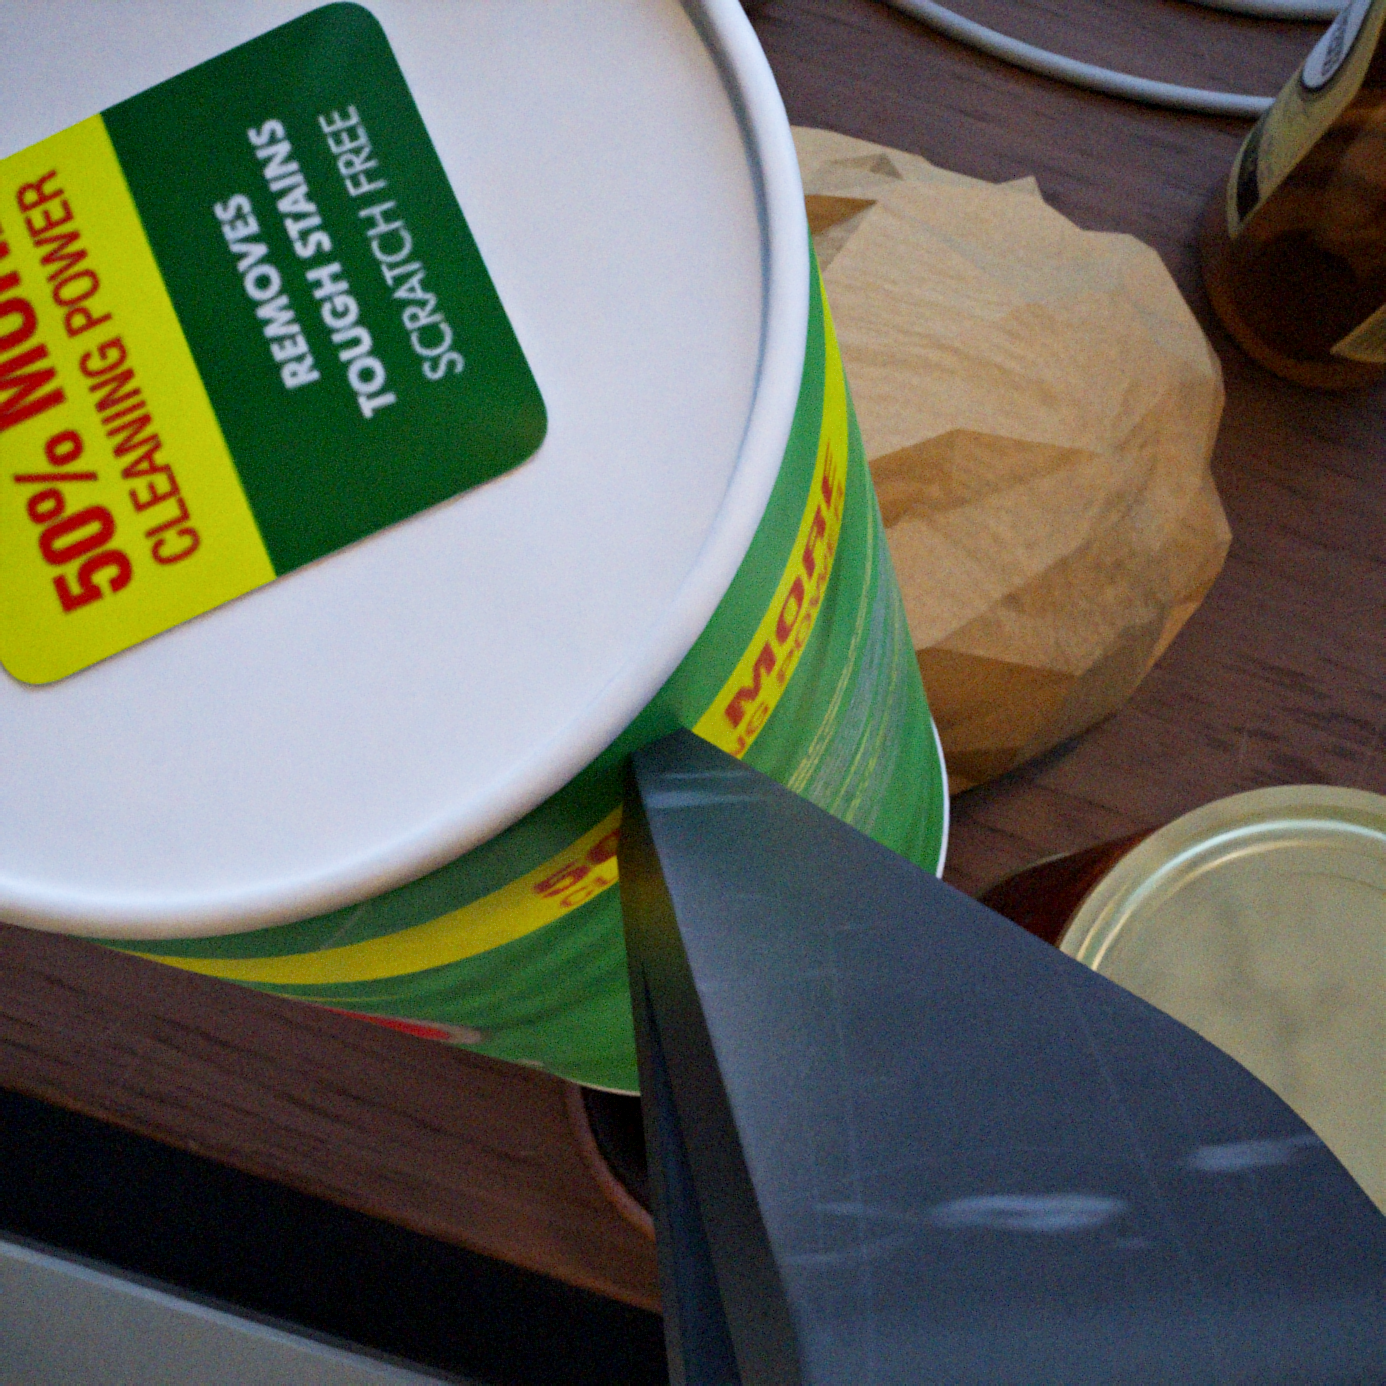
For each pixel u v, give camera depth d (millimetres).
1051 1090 90
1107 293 378
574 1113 351
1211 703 443
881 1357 73
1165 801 440
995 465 367
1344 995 329
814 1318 74
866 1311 75
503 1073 425
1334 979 329
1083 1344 74
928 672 372
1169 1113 88
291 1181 421
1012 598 370
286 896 127
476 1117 424
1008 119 450
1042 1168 84
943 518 367
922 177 383
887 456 360
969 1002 98
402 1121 423
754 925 107
